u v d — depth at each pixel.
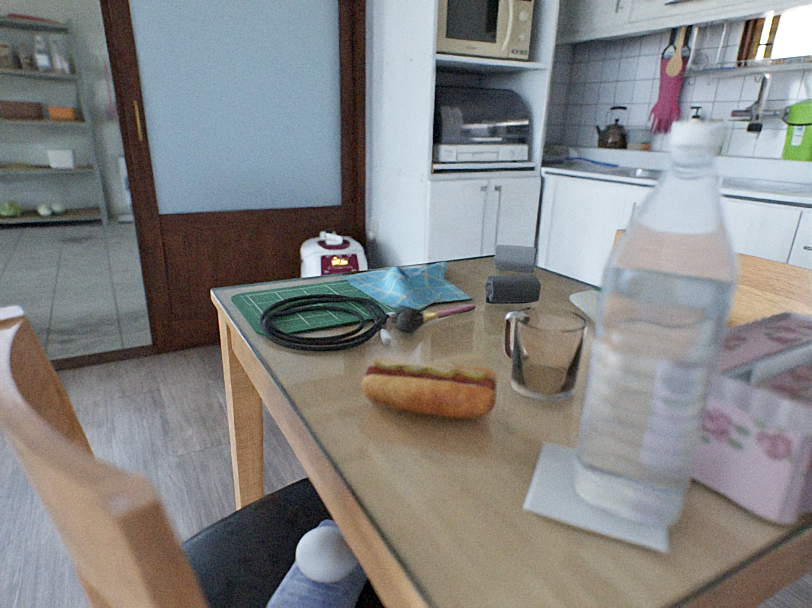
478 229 2.359
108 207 5.438
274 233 2.574
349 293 0.989
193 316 2.505
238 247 2.510
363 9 2.423
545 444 0.546
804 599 1.281
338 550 0.651
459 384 0.572
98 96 5.130
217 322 2.559
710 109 2.373
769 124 2.183
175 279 2.416
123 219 5.232
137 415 1.946
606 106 2.833
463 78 2.677
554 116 3.051
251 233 2.520
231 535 0.791
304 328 0.820
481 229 2.367
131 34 2.066
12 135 4.914
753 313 0.912
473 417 0.577
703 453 0.488
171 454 1.730
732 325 0.942
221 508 1.500
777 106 2.151
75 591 1.242
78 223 5.140
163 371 2.278
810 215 1.580
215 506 1.508
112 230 4.895
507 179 2.357
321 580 0.651
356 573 0.686
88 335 2.621
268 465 1.686
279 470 1.664
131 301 3.100
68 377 2.210
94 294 3.199
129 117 2.141
